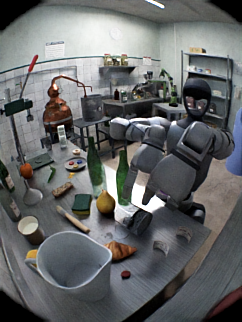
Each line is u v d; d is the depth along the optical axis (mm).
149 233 506
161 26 2990
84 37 2140
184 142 303
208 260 367
